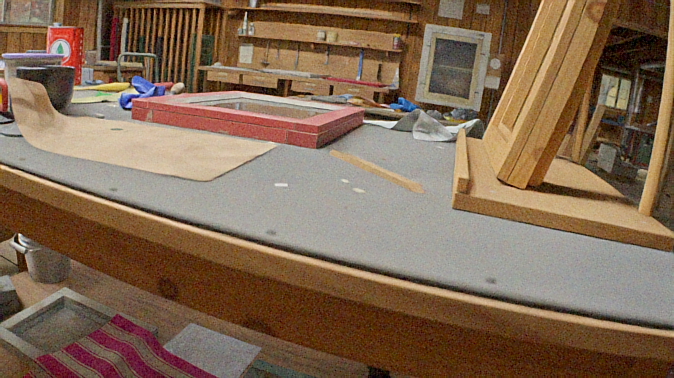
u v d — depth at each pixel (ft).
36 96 1.519
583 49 1.253
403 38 15.493
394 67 15.844
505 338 0.946
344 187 1.391
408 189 1.460
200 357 3.378
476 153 2.099
